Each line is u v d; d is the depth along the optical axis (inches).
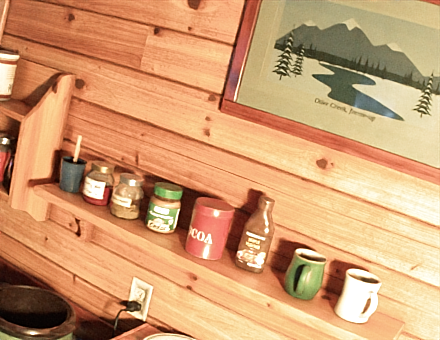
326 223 55.26
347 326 48.44
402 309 52.07
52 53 70.80
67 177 64.33
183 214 62.92
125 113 65.83
